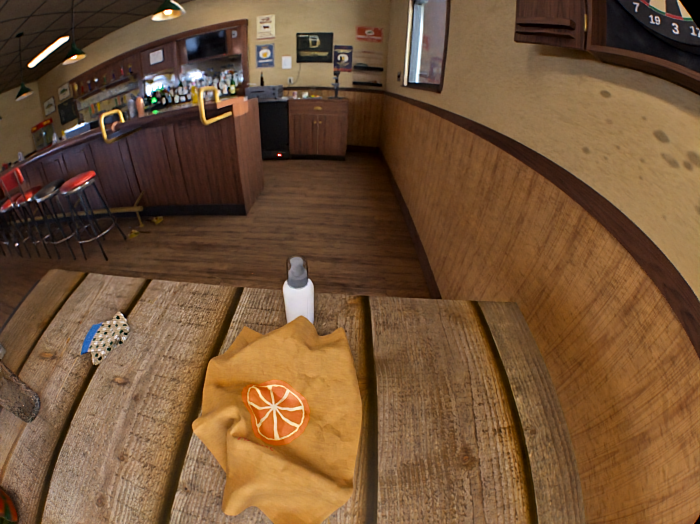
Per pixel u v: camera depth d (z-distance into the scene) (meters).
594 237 0.423
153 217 2.436
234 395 0.301
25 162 1.584
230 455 0.249
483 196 1.009
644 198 0.252
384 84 3.369
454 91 1.185
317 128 3.362
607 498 0.185
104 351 0.360
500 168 0.857
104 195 2.284
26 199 1.485
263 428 0.292
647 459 0.135
